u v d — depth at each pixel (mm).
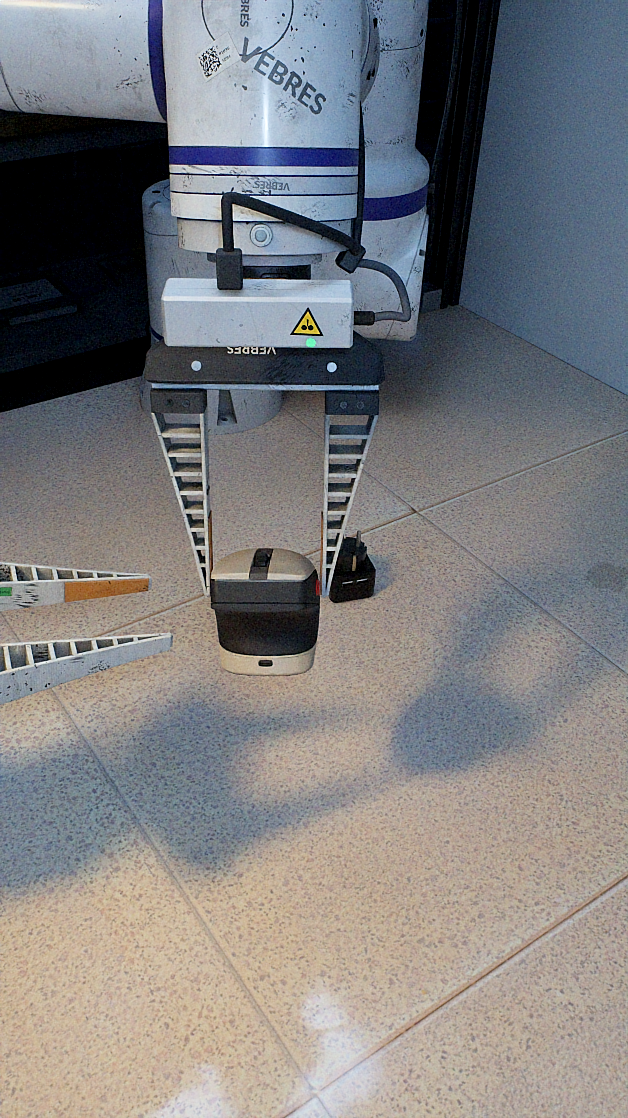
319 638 990
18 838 790
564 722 911
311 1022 679
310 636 627
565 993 703
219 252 448
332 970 710
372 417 564
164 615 1009
